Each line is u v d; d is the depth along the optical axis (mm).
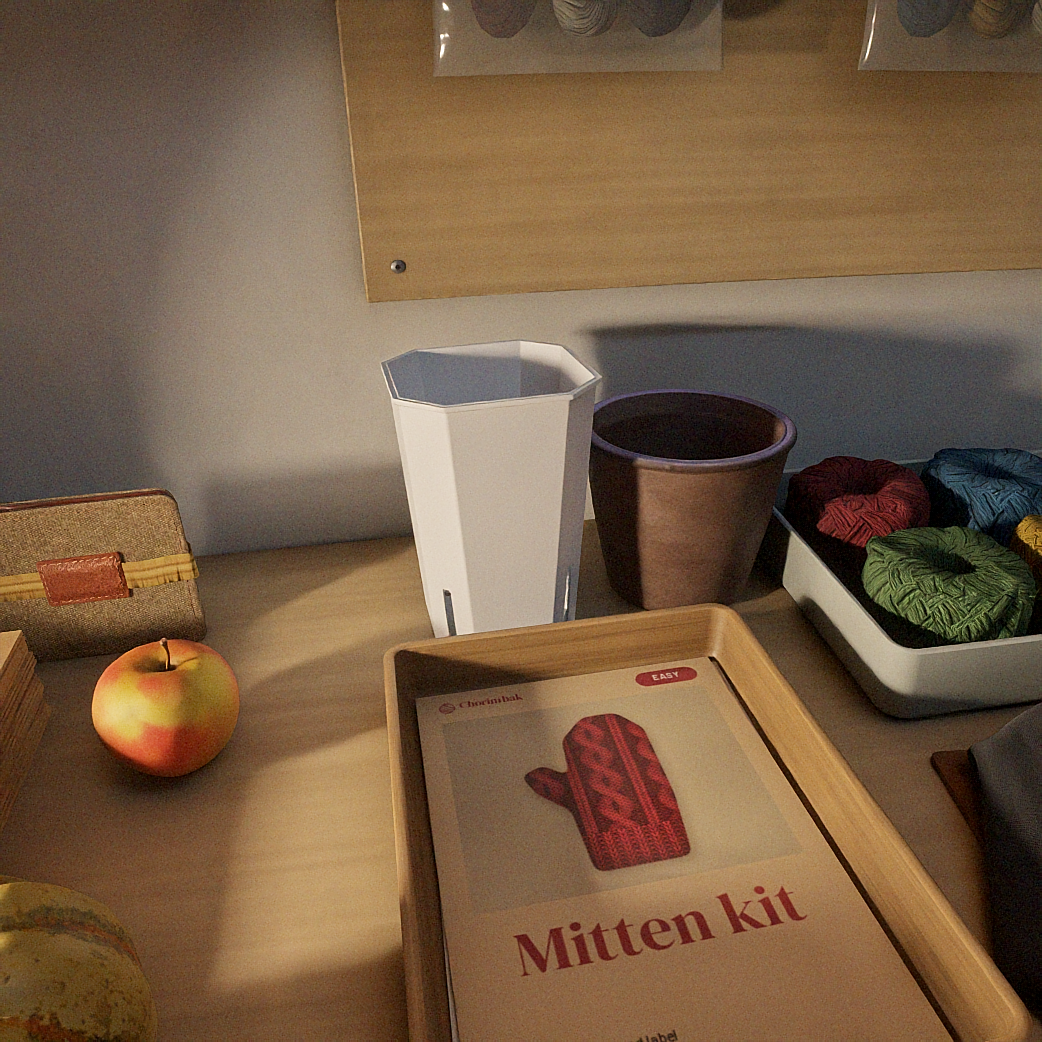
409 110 440
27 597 431
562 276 493
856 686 416
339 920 305
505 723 385
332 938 298
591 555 540
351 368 518
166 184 455
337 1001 276
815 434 588
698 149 471
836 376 569
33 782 370
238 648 459
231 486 541
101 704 347
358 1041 264
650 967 274
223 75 435
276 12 425
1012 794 316
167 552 439
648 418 515
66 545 425
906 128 482
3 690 363
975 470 502
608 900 298
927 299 553
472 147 454
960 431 604
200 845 337
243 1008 274
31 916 205
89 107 432
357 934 299
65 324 480
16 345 481
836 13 448
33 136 433
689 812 334
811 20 448
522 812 337
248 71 436
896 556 408
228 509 548
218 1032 267
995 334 572
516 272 488
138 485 531
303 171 463
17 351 483
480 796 345
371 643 460
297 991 280
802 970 271
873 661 389
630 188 476
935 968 263
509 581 426
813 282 536
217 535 556
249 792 363
